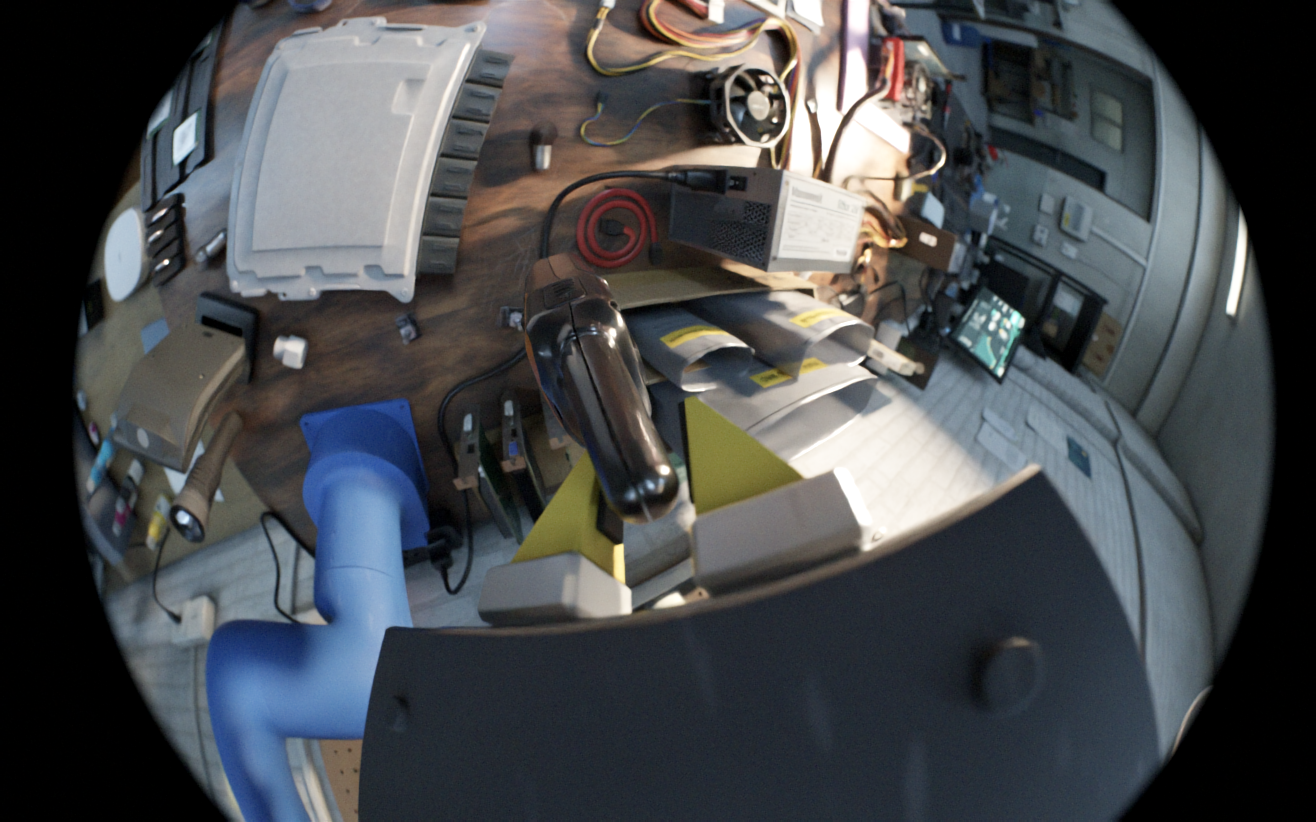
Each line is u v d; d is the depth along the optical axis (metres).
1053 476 0.557
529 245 0.279
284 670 0.065
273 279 0.124
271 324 0.153
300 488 0.230
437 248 0.203
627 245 0.332
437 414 0.311
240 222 0.078
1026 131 1.918
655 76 0.231
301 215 0.116
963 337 0.951
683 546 0.443
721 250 0.308
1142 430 0.892
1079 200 0.995
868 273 0.634
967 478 0.558
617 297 0.284
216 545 0.222
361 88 0.091
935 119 0.467
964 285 1.304
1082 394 0.928
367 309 0.215
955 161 0.601
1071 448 0.658
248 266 0.101
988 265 1.482
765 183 0.227
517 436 0.289
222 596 0.168
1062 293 1.090
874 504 0.508
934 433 0.675
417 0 0.073
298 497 0.231
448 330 0.276
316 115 0.080
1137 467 0.562
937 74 0.309
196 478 0.078
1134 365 0.972
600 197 0.286
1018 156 1.295
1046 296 1.422
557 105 0.210
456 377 0.305
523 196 0.248
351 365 0.227
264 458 0.187
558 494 0.073
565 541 0.060
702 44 0.213
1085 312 1.141
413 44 0.091
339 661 0.098
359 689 0.095
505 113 0.192
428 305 0.252
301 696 0.064
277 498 0.210
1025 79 1.362
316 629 0.105
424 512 0.277
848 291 0.606
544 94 0.198
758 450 0.058
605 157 0.265
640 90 0.235
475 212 0.232
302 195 0.109
